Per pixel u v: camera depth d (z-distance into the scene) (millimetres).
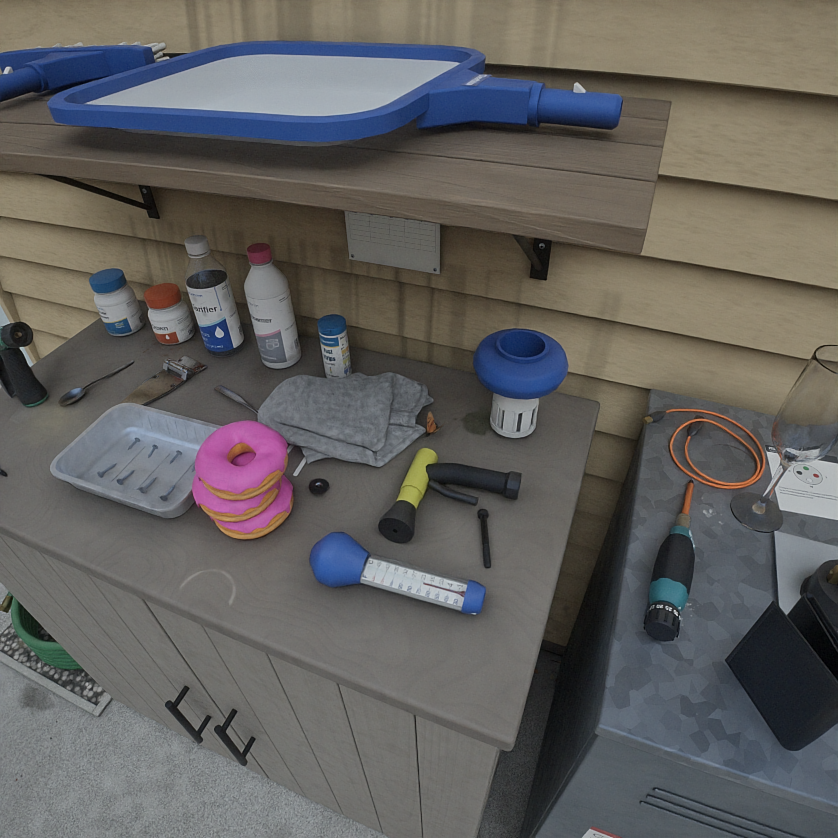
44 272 1222
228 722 847
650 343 790
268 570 636
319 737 775
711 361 770
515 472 698
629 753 490
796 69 528
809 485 658
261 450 622
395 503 663
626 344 804
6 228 1173
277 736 872
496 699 526
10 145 515
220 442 628
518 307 838
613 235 347
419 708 525
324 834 1140
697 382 792
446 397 856
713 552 594
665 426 741
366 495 716
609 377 839
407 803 842
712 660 507
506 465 750
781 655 433
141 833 1138
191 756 1255
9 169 512
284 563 643
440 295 875
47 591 858
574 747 634
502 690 532
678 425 742
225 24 715
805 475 670
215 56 657
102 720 1313
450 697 528
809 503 638
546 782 855
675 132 610
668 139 616
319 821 1158
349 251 866
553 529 671
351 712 642
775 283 677
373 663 554
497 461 756
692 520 626
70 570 720
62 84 688
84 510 705
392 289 901
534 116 466
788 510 631
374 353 944
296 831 1144
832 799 416
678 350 780
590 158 432
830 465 681
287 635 578
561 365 700
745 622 533
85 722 1309
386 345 977
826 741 449
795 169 584
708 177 620
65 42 813
